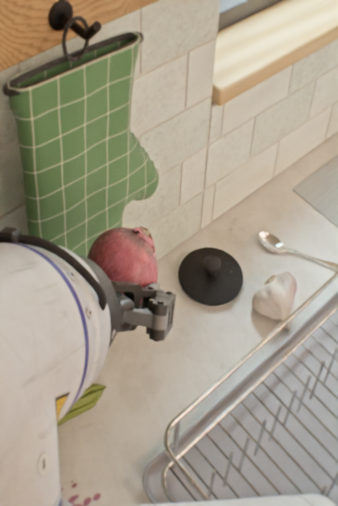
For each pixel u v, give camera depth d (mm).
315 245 936
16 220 652
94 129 580
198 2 668
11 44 508
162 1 629
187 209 886
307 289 882
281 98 906
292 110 949
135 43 554
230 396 757
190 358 804
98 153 603
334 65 968
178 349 812
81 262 378
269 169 999
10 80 503
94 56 558
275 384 778
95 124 576
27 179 566
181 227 901
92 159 600
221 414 727
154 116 722
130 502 681
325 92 996
